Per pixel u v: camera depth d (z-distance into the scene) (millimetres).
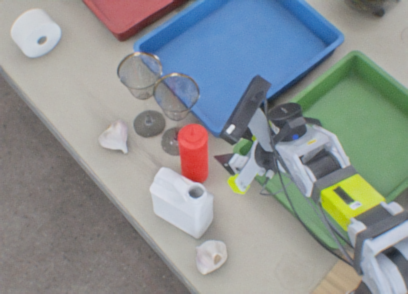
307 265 1549
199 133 1502
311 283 1531
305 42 1800
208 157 1668
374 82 1722
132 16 1845
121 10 1854
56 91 1754
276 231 1584
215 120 1706
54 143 2807
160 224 1596
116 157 1672
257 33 1815
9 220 2668
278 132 1300
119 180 1646
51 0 1878
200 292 1527
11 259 2601
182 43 1806
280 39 1806
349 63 1725
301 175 1257
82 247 2616
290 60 1777
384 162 1650
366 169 1643
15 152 2792
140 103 1735
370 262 1153
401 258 1157
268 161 1366
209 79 1757
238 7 1852
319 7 1852
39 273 2575
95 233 2639
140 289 2543
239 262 1554
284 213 1603
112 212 2674
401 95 1677
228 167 1421
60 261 2594
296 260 1554
